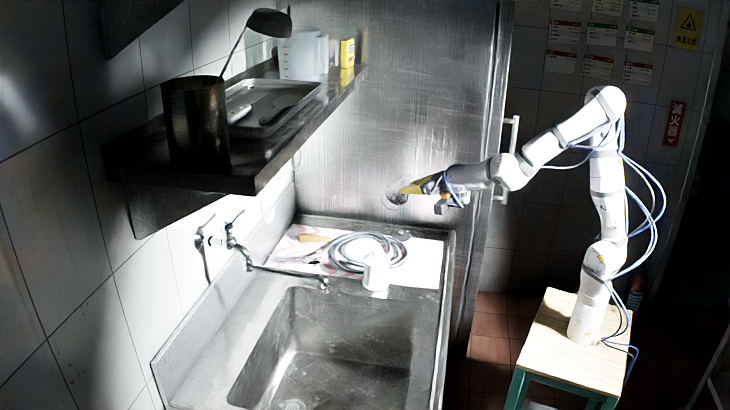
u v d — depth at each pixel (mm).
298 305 1570
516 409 1883
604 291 1280
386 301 1495
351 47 1541
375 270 1488
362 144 1799
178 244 1121
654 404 2008
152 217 911
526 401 2090
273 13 716
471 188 1322
